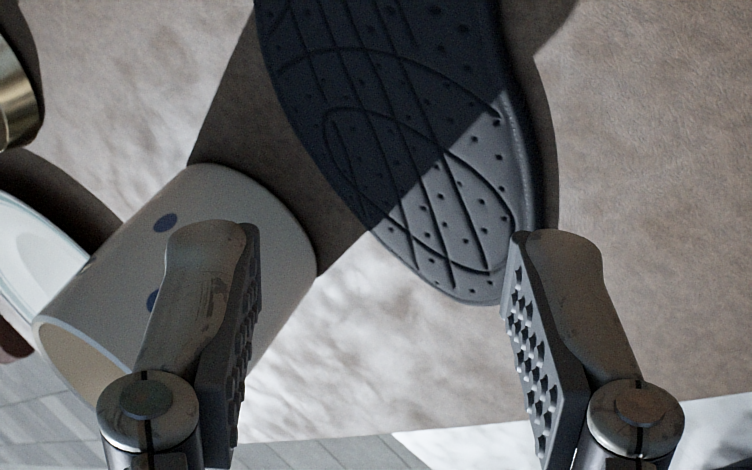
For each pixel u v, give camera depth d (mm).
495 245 303
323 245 374
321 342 434
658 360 308
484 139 272
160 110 372
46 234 518
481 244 308
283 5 279
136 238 342
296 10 277
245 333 119
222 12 308
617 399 102
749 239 249
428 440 789
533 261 128
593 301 120
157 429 96
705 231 257
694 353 295
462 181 291
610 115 248
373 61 276
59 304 325
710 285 270
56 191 485
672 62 225
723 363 291
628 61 233
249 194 359
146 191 426
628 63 233
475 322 353
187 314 114
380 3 257
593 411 102
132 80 368
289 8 280
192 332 111
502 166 276
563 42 240
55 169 467
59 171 466
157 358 108
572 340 112
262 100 330
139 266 331
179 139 379
